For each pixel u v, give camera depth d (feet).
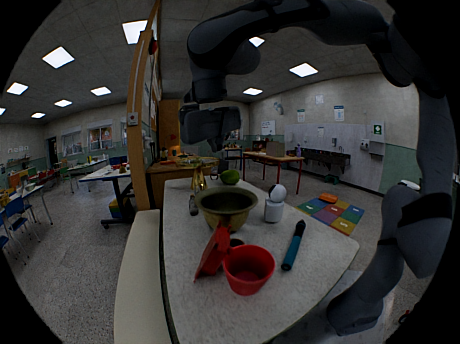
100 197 6.778
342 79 6.798
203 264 0.807
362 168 6.961
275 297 0.671
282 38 4.755
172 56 6.782
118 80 7.933
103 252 2.779
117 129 14.307
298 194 7.652
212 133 1.094
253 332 0.414
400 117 3.029
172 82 11.313
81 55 2.750
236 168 15.312
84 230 3.411
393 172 4.303
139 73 2.778
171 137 7.574
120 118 14.160
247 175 12.322
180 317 0.519
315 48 4.738
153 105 5.598
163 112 7.772
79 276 1.471
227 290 0.783
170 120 8.075
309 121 11.420
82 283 1.335
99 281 1.724
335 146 9.106
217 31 0.416
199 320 0.515
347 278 0.802
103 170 4.382
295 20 0.291
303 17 0.258
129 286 1.211
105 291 1.538
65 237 2.497
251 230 1.563
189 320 0.506
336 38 0.318
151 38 2.697
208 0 2.420
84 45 2.213
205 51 0.498
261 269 0.863
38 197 4.061
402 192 0.327
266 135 18.159
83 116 11.361
